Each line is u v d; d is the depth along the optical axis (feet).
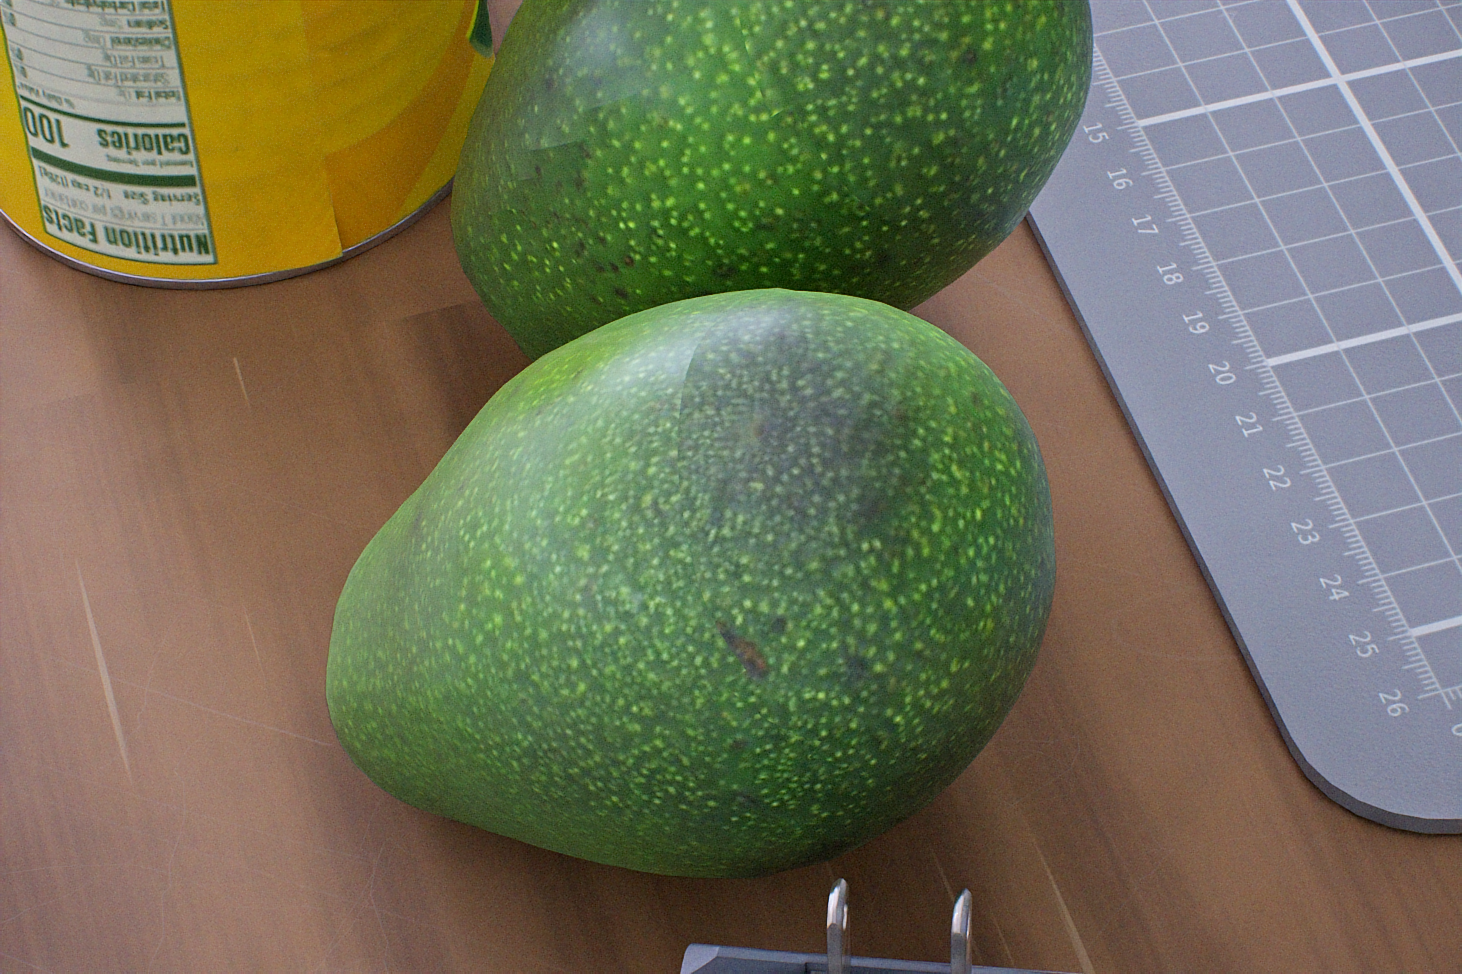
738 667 1.432
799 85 1.597
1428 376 1.788
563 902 1.628
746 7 1.600
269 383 1.837
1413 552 1.718
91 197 1.854
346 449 1.806
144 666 1.724
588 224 1.663
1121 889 1.618
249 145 1.824
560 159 1.657
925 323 1.505
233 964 1.614
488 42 1.930
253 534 1.774
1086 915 1.610
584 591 1.449
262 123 1.818
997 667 1.474
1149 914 1.609
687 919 1.619
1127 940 1.601
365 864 1.646
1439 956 1.587
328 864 1.647
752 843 1.496
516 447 1.490
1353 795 1.630
